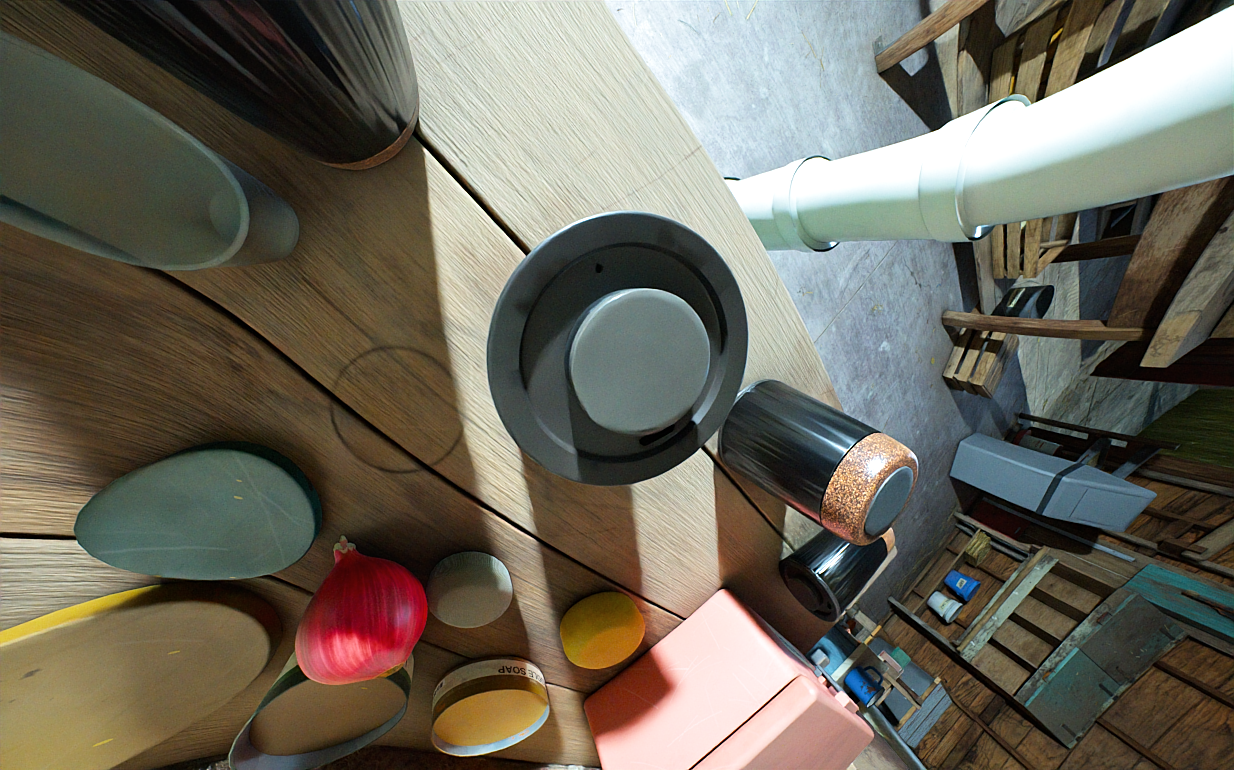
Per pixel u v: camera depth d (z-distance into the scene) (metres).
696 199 0.223
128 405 0.144
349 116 0.097
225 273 0.142
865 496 0.172
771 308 0.271
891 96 1.295
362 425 0.190
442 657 0.258
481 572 0.218
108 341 0.137
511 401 0.096
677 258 0.104
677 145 0.207
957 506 3.034
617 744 0.283
